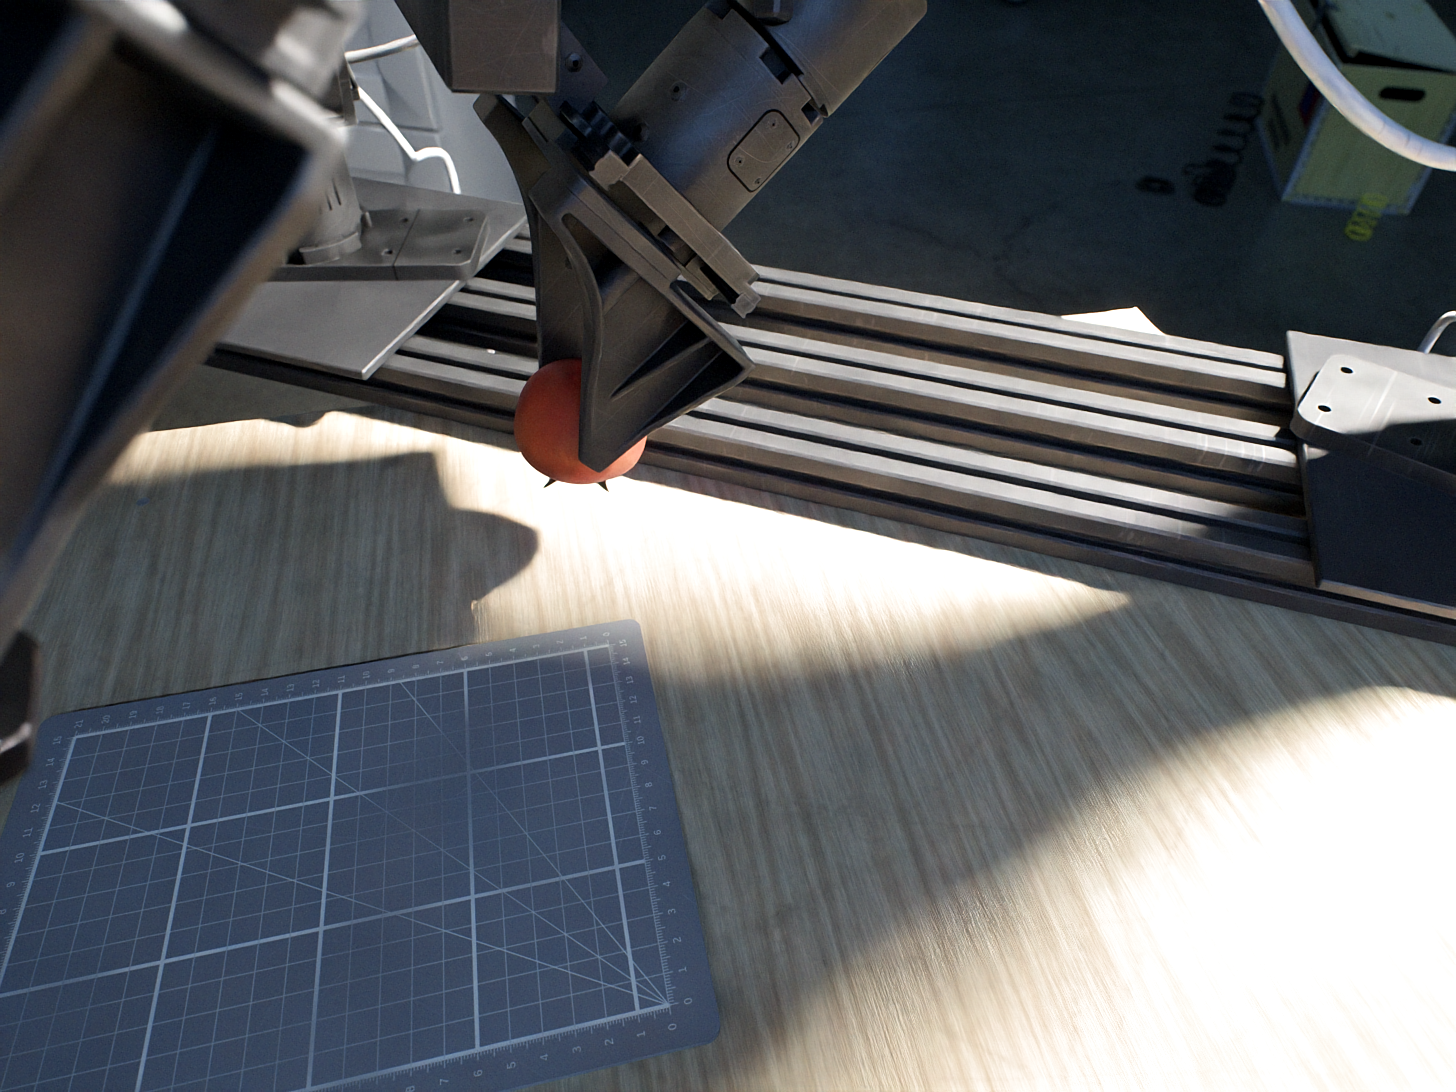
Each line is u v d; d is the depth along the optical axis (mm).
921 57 3212
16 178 91
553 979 308
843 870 337
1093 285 2168
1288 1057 295
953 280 2181
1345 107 235
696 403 365
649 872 333
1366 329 2044
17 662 128
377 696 386
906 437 509
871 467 445
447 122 1848
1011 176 2567
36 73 78
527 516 465
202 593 428
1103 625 417
